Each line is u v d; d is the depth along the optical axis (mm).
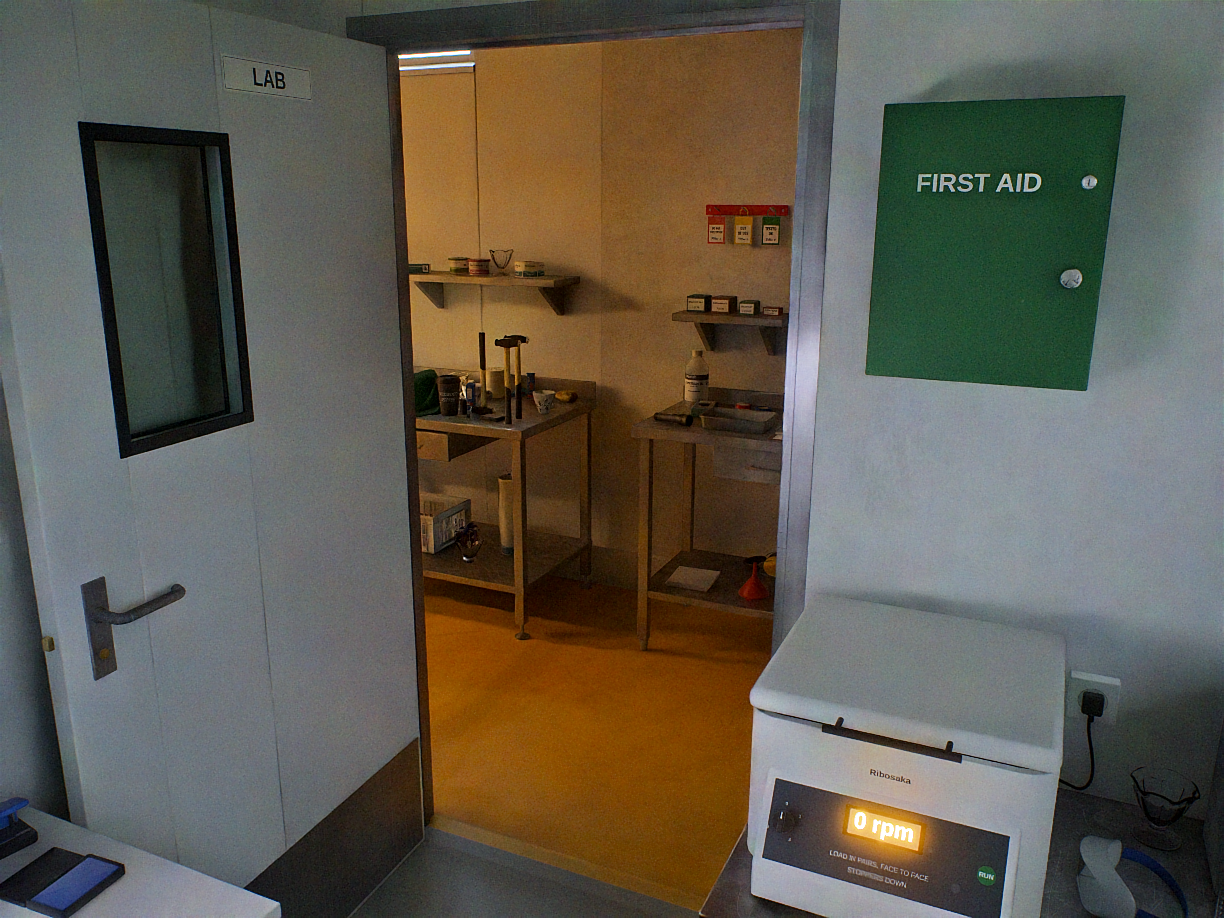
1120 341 1706
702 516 4222
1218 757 1657
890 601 1989
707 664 3719
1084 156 1535
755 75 3706
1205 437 1685
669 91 3858
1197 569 1738
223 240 1815
